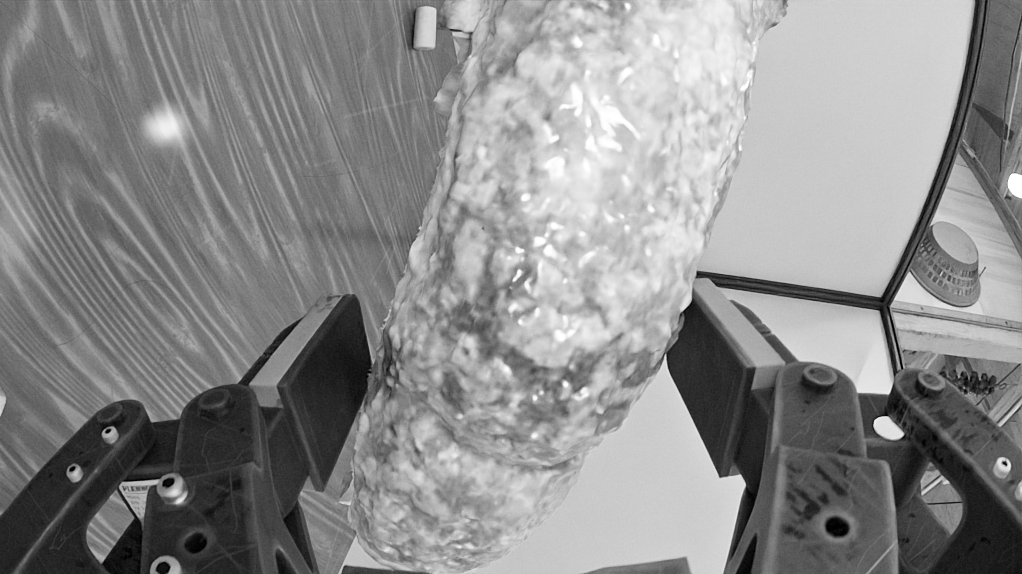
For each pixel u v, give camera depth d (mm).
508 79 69
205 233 346
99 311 252
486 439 78
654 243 70
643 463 652
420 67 631
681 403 713
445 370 74
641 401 727
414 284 81
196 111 312
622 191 67
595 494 629
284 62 394
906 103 515
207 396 56
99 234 246
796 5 498
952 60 428
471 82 76
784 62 563
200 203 336
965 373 983
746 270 846
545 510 92
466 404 74
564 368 72
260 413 58
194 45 291
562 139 67
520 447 77
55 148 197
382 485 88
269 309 434
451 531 86
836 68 535
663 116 66
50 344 209
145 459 51
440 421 83
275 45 377
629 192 67
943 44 421
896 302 916
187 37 282
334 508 562
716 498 593
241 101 356
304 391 70
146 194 283
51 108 185
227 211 366
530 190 69
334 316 85
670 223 71
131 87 247
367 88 528
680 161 69
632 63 64
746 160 696
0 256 164
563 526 601
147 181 281
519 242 70
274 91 391
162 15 252
